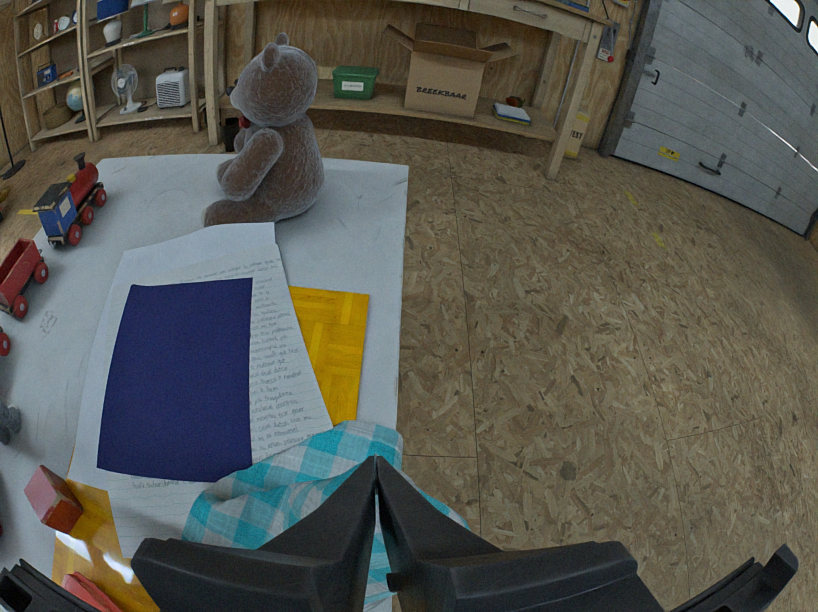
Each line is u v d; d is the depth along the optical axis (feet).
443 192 5.247
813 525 1.831
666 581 1.906
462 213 4.960
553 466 2.759
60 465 0.618
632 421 3.107
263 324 1.129
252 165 1.170
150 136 5.718
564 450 2.869
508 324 3.769
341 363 1.087
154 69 5.860
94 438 0.722
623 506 2.492
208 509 0.646
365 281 1.335
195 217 1.448
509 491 2.586
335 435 0.896
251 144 1.158
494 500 2.525
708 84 5.852
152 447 0.770
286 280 1.285
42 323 0.913
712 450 2.863
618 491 2.596
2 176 4.503
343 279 1.327
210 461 0.796
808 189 7.102
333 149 5.735
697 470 2.707
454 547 0.203
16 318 0.875
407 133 6.462
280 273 1.284
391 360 1.131
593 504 2.516
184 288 1.165
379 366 1.111
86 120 5.175
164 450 0.776
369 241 1.482
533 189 5.725
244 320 1.123
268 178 1.294
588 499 2.549
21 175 4.568
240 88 1.063
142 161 1.734
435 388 3.171
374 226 1.549
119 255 1.230
